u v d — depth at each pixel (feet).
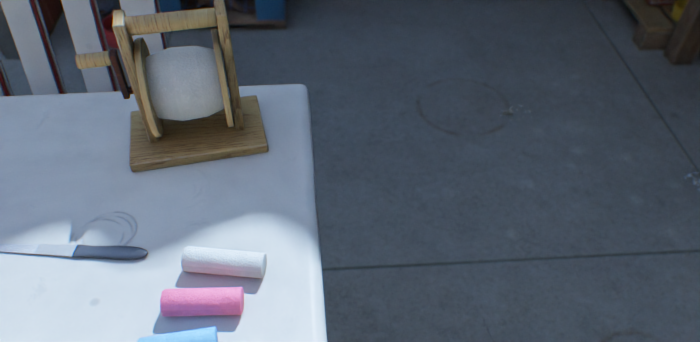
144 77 1.786
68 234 1.793
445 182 5.226
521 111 5.956
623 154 5.544
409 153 5.481
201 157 2.008
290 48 6.651
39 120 2.159
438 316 4.275
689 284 4.526
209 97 1.889
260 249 1.771
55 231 1.800
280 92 2.311
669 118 5.939
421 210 4.991
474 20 7.173
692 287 4.507
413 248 4.705
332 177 5.237
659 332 4.225
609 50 6.780
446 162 5.408
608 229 4.892
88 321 1.587
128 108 2.219
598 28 7.113
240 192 1.932
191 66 1.852
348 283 4.453
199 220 1.844
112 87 2.575
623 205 5.085
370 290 4.416
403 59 6.551
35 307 1.613
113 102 2.242
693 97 6.191
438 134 5.680
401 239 4.766
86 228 1.811
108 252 1.729
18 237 1.780
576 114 5.946
